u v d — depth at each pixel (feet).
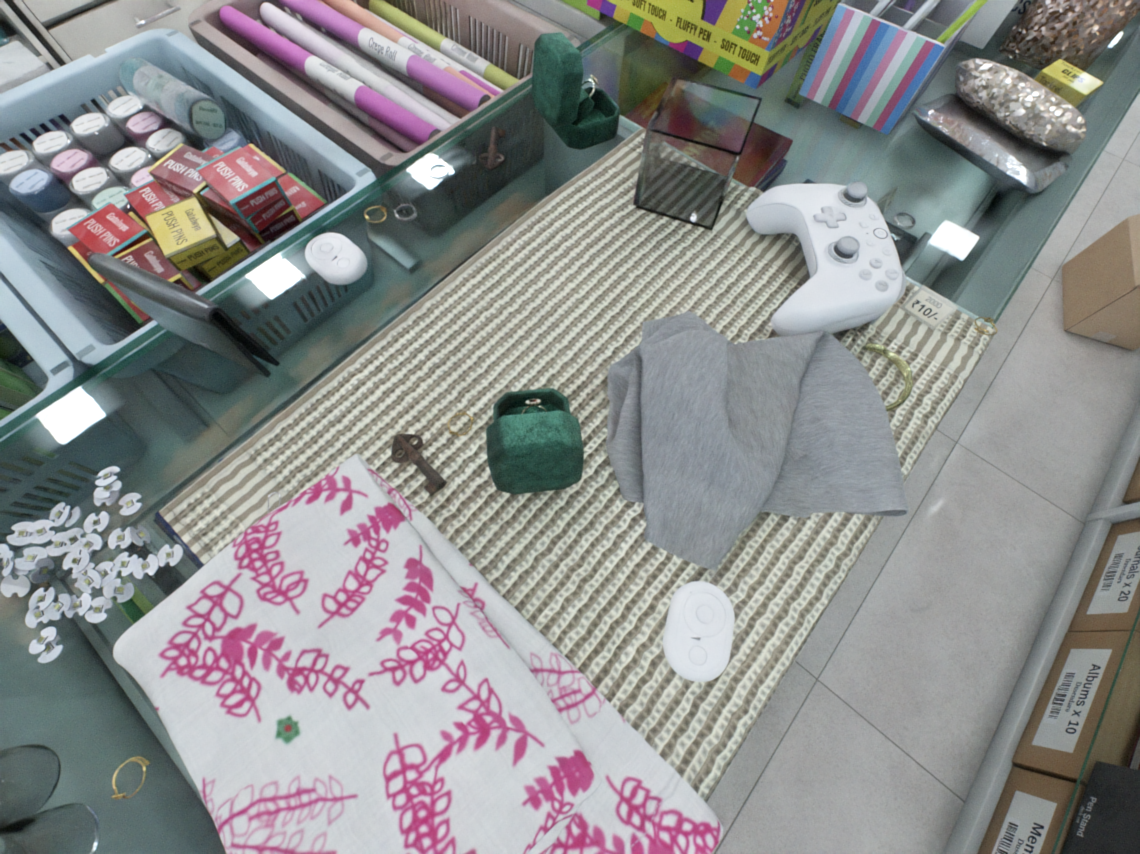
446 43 2.245
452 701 0.914
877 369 1.264
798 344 1.173
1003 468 4.283
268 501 1.088
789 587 1.031
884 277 1.181
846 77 1.617
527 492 1.010
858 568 3.908
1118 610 3.371
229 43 1.917
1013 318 4.958
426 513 1.088
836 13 1.516
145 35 1.929
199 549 1.047
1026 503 4.156
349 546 1.024
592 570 1.044
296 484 1.110
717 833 0.824
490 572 1.038
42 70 4.172
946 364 1.265
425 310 1.315
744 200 1.484
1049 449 4.366
